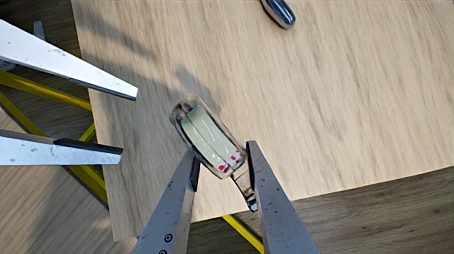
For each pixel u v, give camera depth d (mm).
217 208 326
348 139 317
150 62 363
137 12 376
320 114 325
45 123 1365
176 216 89
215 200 327
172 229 84
